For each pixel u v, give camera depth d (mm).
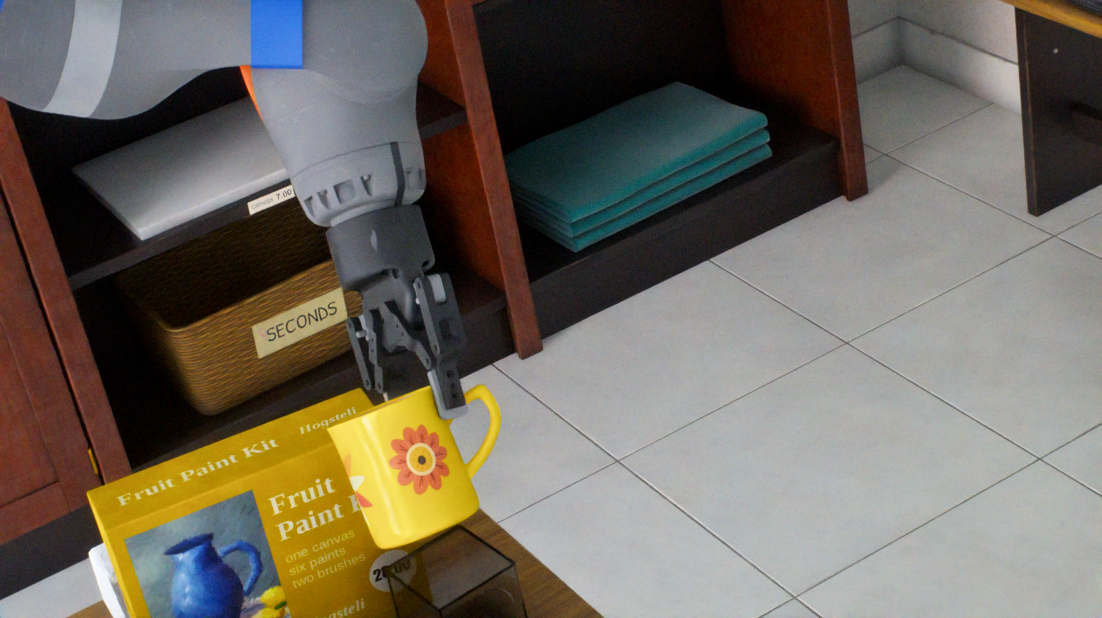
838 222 3744
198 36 1529
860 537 2992
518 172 3688
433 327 1568
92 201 3261
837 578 2925
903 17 4178
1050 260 3521
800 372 3366
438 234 3645
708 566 2995
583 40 3778
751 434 3247
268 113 1620
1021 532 2941
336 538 1732
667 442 3266
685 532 3069
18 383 3079
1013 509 2987
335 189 1601
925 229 3673
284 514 1702
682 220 3627
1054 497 2994
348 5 1562
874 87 4163
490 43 3678
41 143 3309
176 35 1526
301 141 1606
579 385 3443
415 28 1598
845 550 2973
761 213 3735
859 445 3176
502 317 3518
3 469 3118
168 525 1662
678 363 3448
